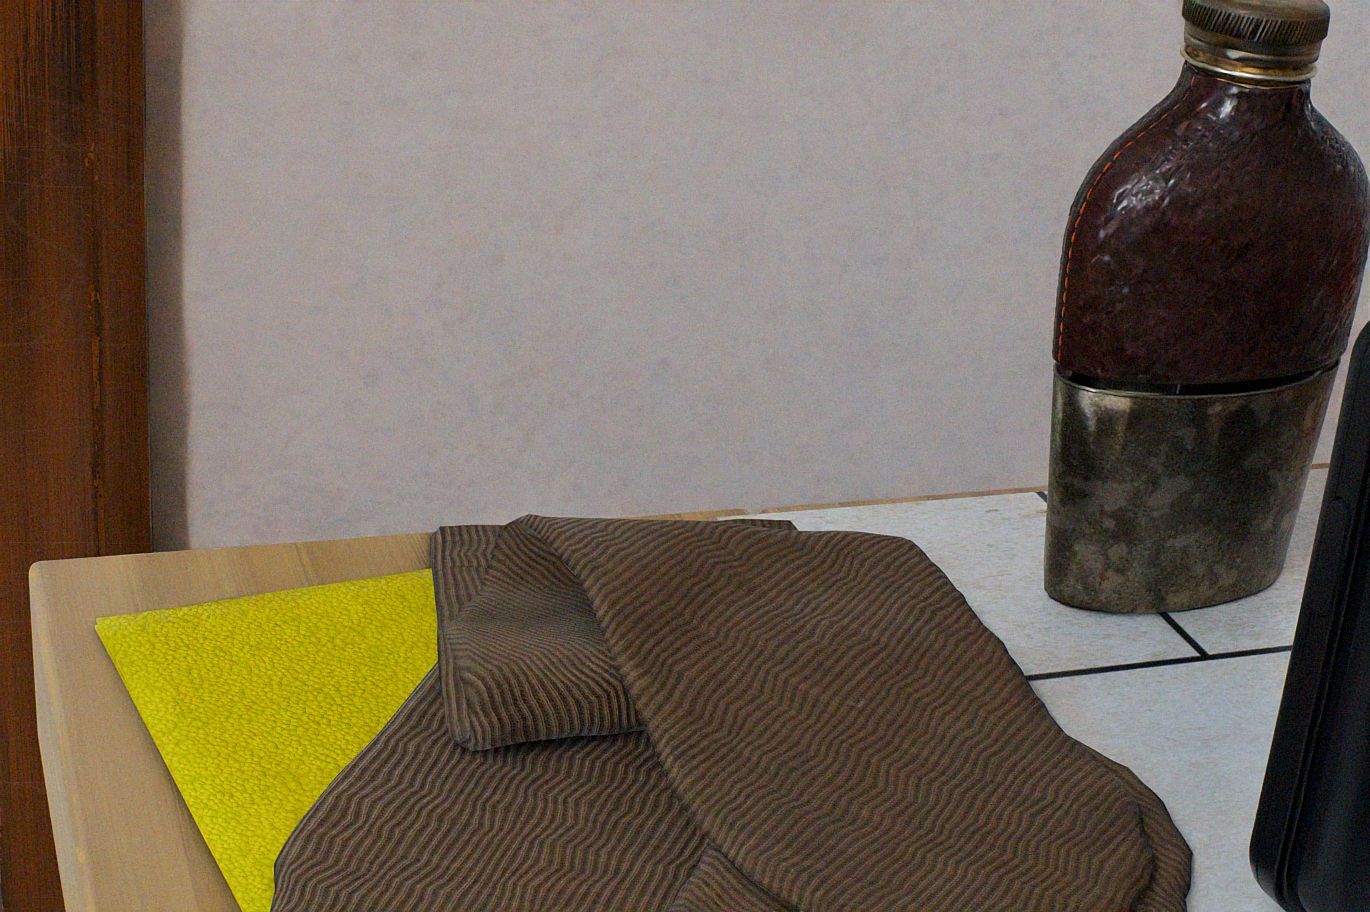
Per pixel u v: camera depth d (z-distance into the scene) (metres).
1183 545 0.498
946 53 0.899
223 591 0.495
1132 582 0.500
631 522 0.478
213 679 0.457
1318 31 0.459
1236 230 0.466
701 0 0.861
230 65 0.819
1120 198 0.465
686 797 0.410
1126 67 0.924
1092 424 0.484
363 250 0.862
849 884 0.392
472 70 0.846
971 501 0.552
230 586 0.498
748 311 0.919
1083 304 0.474
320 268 0.860
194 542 0.890
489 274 0.881
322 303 0.866
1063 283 0.478
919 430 0.965
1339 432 0.368
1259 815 0.397
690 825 0.416
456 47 0.841
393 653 0.472
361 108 0.839
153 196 0.830
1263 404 0.488
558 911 0.390
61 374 0.832
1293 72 0.462
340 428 0.888
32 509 0.849
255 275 0.853
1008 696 0.452
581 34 0.853
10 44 0.778
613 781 0.428
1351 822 0.384
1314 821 0.386
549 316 0.895
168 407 0.864
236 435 0.877
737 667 0.441
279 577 0.503
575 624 0.458
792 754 0.426
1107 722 0.462
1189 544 0.498
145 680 0.455
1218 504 0.496
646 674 0.432
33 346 0.824
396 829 0.408
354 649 0.473
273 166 0.839
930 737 0.437
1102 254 0.468
